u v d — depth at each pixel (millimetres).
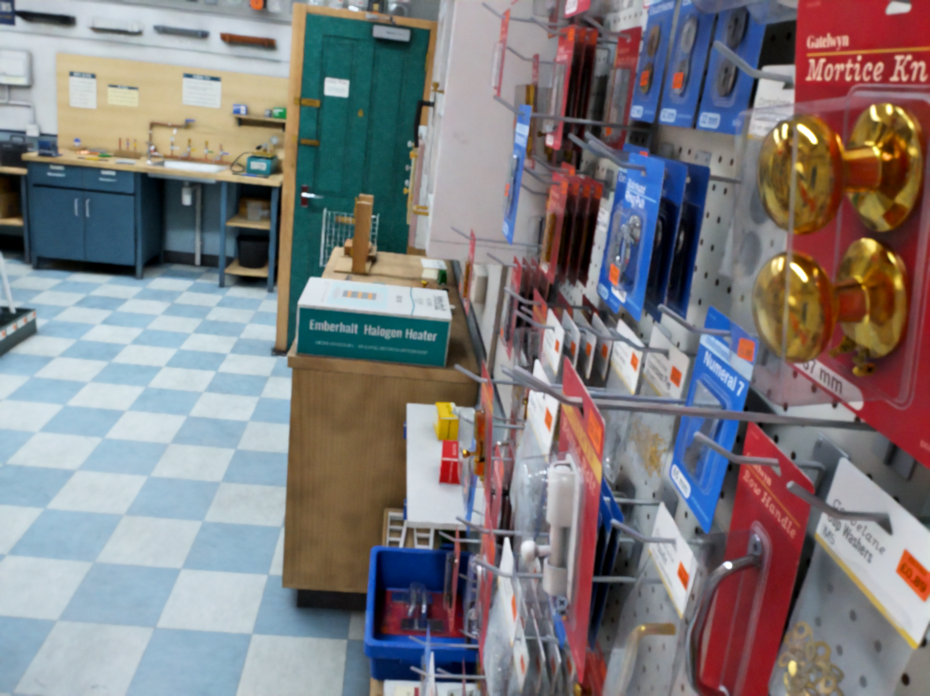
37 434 3244
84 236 5506
